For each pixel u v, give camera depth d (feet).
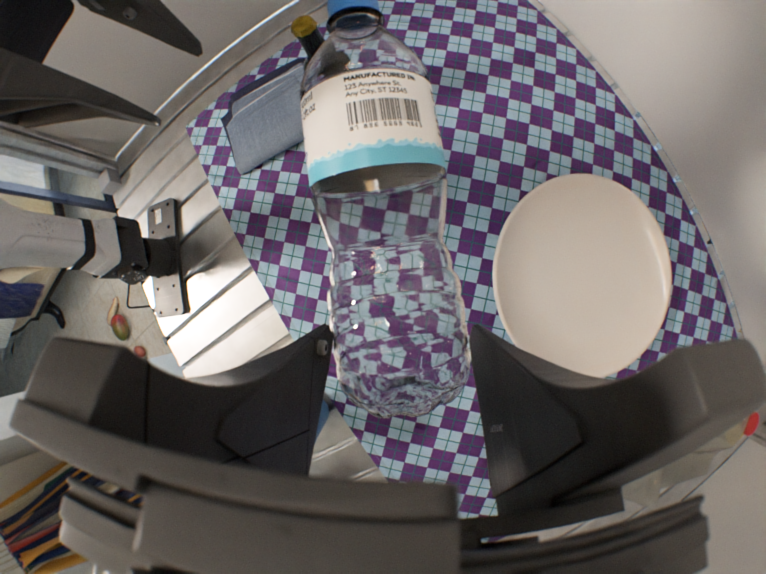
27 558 0.894
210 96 1.639
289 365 0.315
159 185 1.700
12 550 0.833
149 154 1.715
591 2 1.033
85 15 0.796
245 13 1.453
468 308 1.459
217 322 1.649
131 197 1.742
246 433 0.222
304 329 1.572
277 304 1.590
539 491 0.232
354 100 0.383
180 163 1.673
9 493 1.253
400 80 0.389
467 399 1.468
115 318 4.792
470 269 1.454
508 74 1.394
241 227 1.611
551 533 1.412
